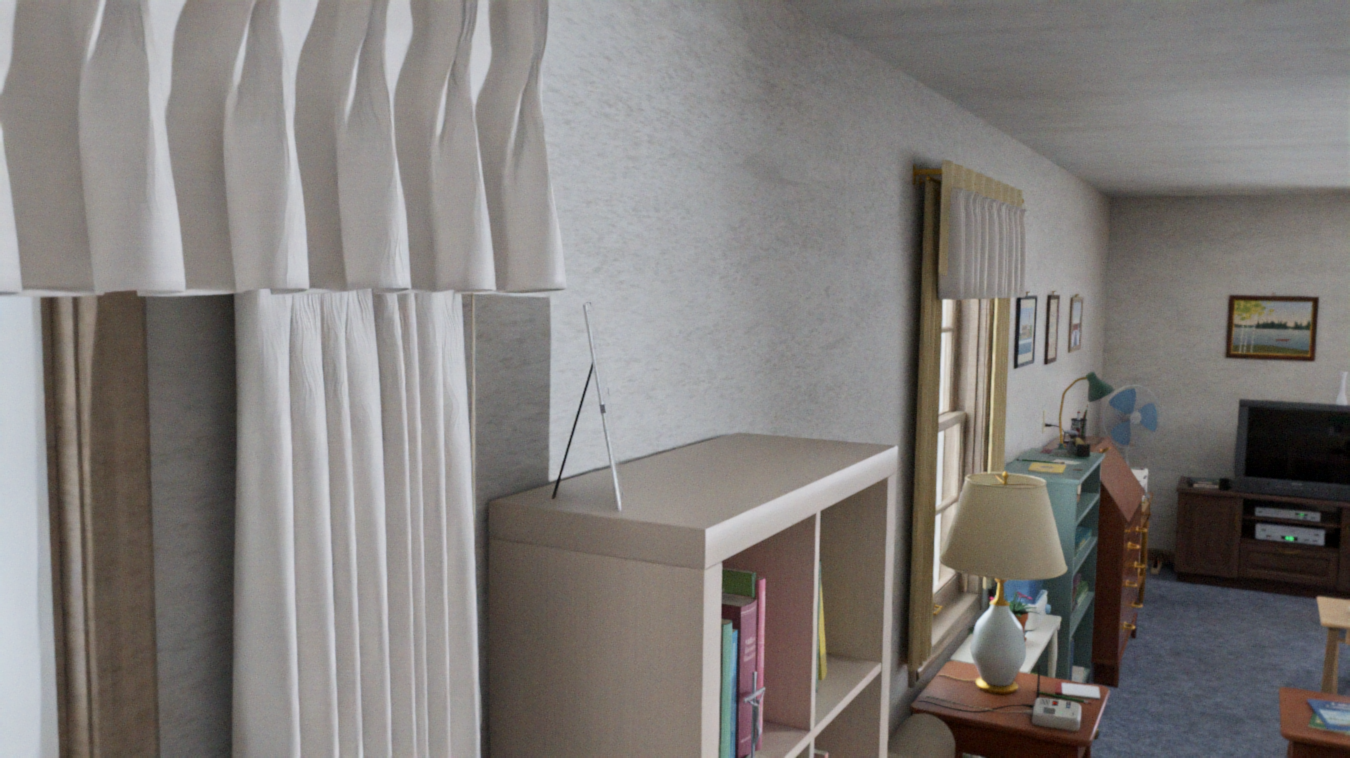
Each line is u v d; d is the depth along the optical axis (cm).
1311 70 297.1
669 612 137.0
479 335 147.5
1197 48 272.2
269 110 87.4
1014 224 406.2
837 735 208.9
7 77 73.7
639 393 186.7
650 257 187.5
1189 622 607.1
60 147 76.9
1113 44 269.3
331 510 109.4
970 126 382.2
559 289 122.7
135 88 76.6
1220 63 290.0
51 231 76.6
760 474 172.0
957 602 418.1
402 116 107.6
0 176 67.3
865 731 206.2
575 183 165.9
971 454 426.0
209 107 87.7
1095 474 499.6
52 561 99.1
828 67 257.3
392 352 115.1
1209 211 711.7
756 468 177.5
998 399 423.0
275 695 103.4
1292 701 380.0
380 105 98.6
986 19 245.9
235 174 86.0
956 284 330.5
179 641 108.2
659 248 190.1
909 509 339.9
